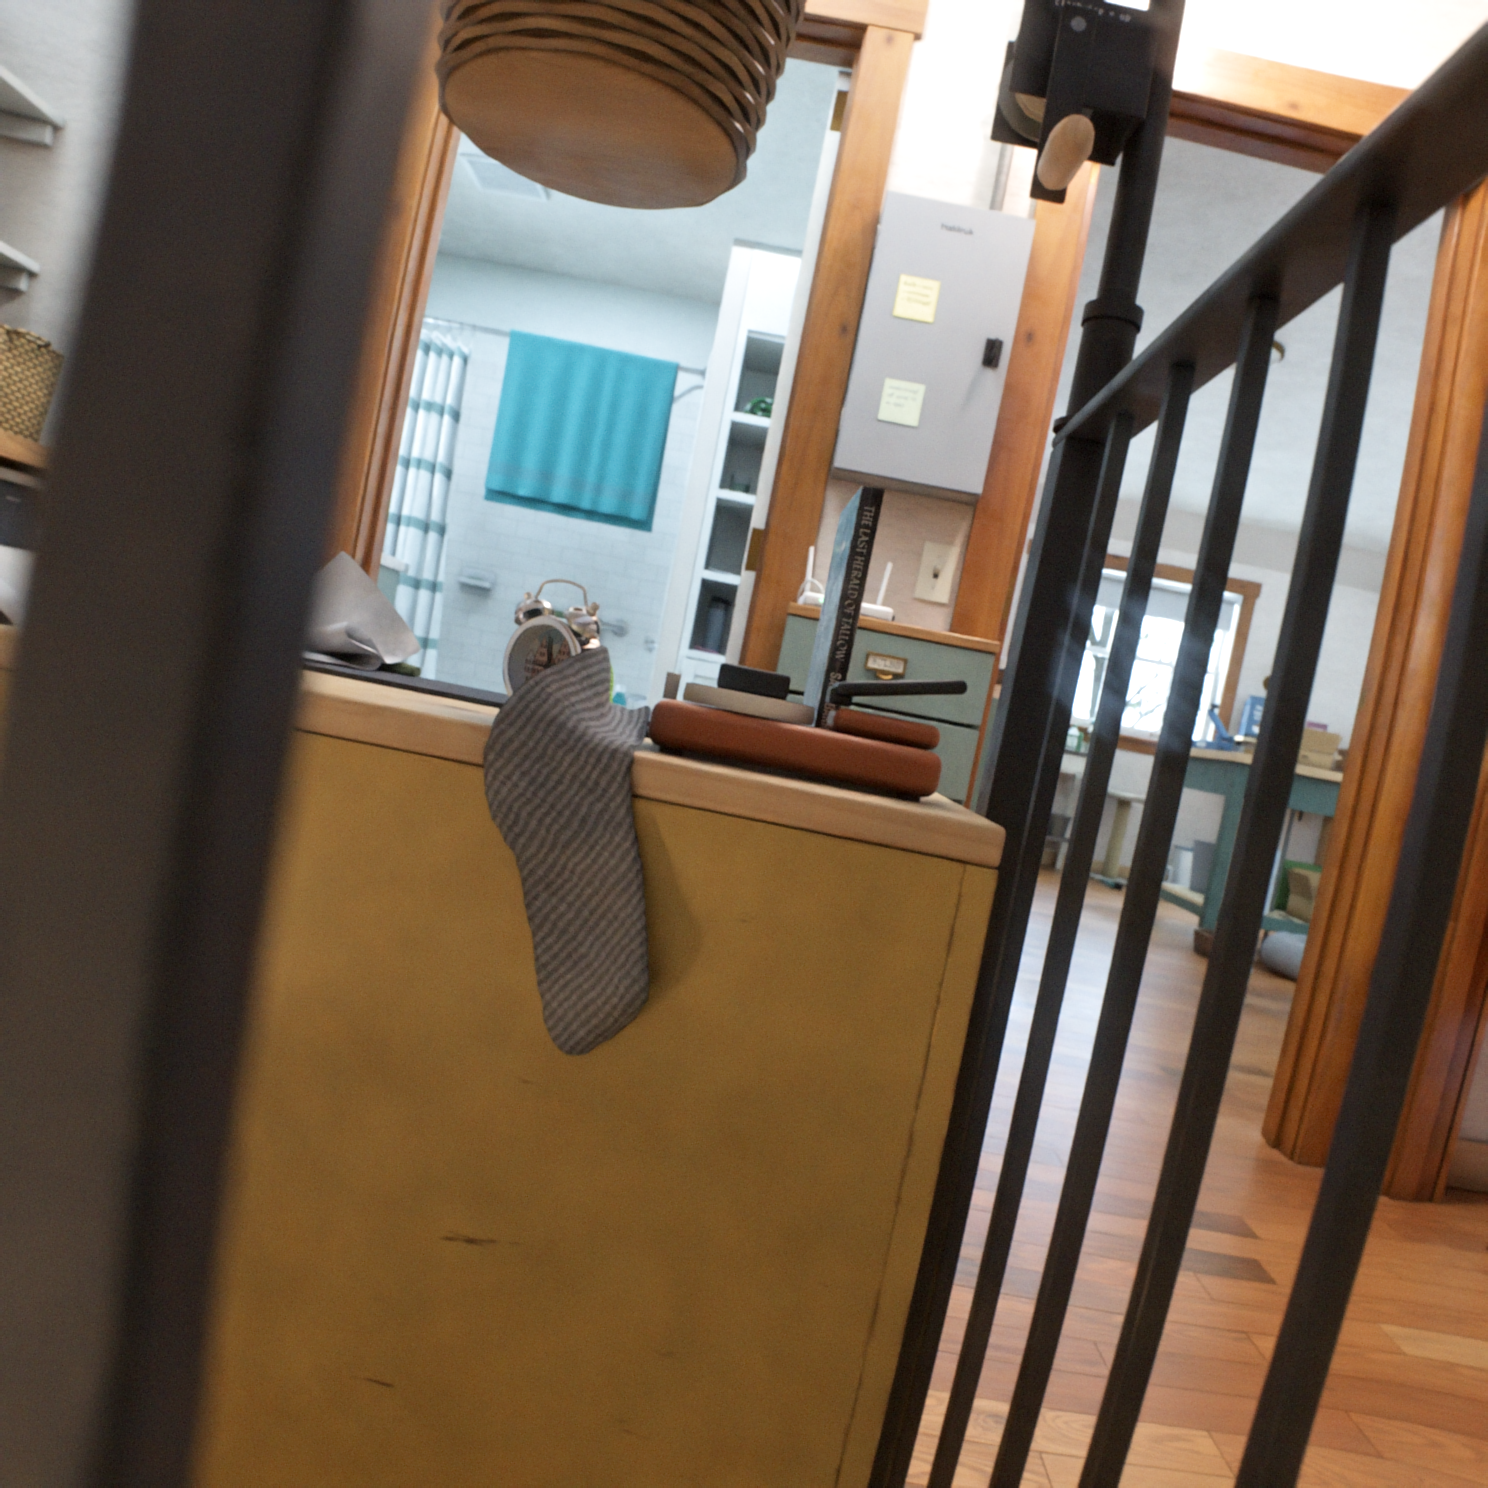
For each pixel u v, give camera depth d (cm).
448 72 69.3
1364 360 37.1
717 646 455.8
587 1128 55.7
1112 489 66.7
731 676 63.7
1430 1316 154.0
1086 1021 305.0
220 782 5.2
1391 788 210.9
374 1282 56.3
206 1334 6.1
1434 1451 120.0
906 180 208.9
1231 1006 38.3
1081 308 420.7
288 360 5.1
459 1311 56.3
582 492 427.1
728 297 420.7
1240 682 727.1
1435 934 27.7
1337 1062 213.7
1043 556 73.7
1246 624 723.4
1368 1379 133.1
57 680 5.0
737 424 433.6
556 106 69.9
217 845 5.3
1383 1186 203.6
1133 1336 39.0
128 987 5.1
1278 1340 29.3
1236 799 485.6
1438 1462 118.1
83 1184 5.1
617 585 501.5
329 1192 56.1
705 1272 56.0
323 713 54.9
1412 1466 116.3
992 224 199.9
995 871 54.7
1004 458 209.3
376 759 55.0
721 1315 56.1
